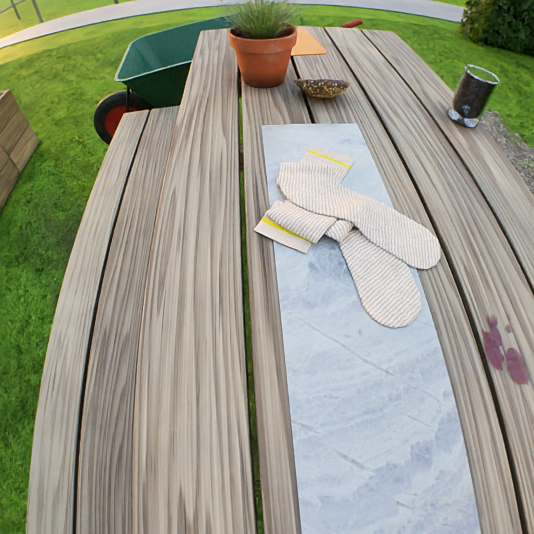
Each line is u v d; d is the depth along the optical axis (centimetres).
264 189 49.8
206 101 65.0
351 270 41.2
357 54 81.0
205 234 44.9
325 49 82.3
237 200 48.4
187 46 150.7
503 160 55.8
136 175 95.8
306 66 75.0
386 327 37.2
